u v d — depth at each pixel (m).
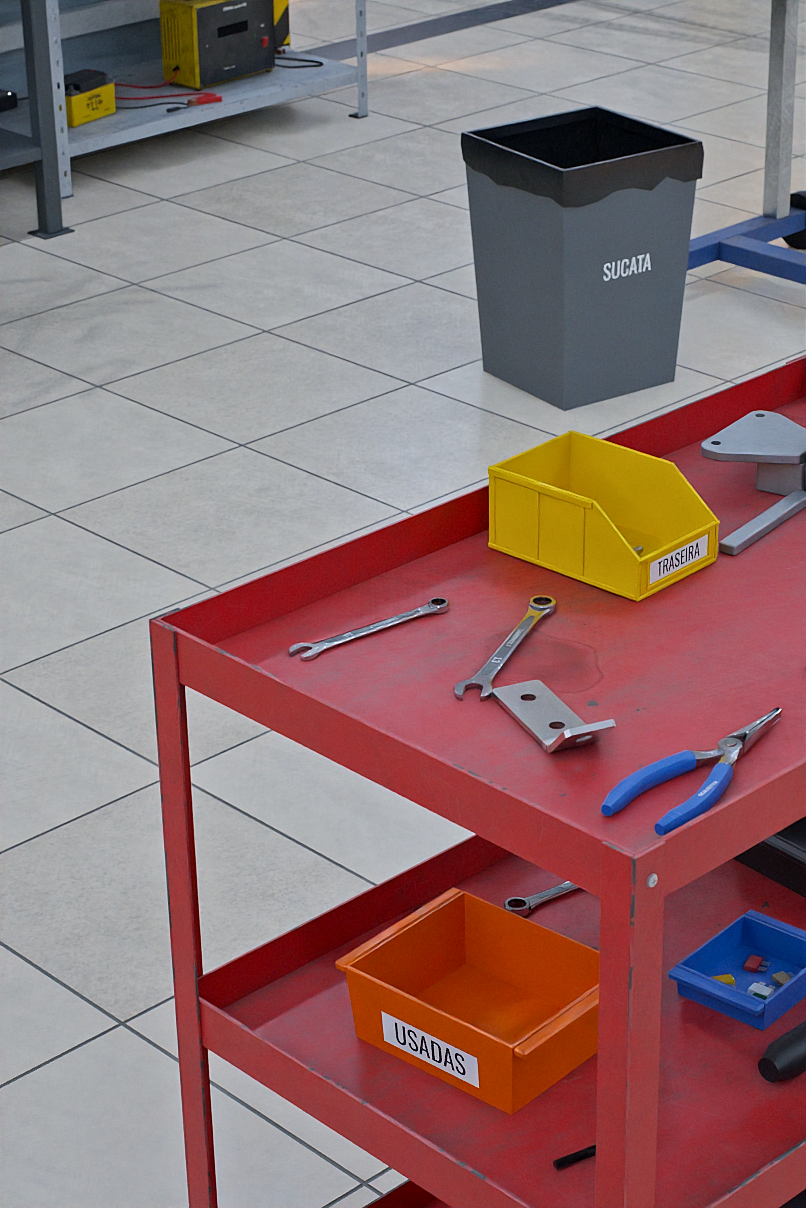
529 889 2.363
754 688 1.980
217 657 1.968
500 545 2.205
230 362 4.930
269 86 6.267
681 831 1.719
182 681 2.014
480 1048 2.055
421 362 4.910
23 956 3.134
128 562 4.135
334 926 2.272
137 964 3.114
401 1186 2.457
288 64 6.453
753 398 2.459
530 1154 2.019
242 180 5.989
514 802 1.764
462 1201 1.959
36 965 3.117
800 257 5.139
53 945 3.154
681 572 2.147
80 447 4.567
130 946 3.149
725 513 2.272
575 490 2.267
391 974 2.176
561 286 4.559
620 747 1.902
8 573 4.107
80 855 3.340
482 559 2.196
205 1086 2.225
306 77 6.336
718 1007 2.183
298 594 2.113
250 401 4.748
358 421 4.650
